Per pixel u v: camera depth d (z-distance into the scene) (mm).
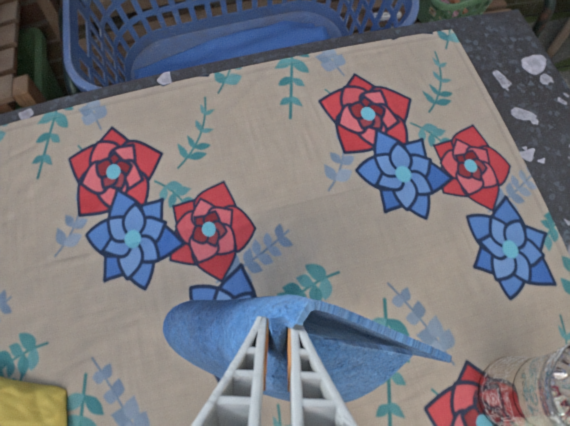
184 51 1006
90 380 413
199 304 288
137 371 418
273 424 401
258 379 152
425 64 566
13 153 511
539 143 523
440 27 594
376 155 512
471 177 503
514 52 579
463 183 500
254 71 558
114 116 531
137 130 524
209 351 251
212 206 486
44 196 489
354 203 489
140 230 475
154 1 945
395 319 440
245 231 475
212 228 476
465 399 410
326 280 455
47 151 512
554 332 434
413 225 479
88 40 777
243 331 215
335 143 518
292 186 496
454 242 472
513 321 439
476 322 439
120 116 531
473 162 510
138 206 485
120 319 437
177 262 461
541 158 515
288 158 510
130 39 1043
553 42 1529
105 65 836
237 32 1000
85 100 542
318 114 534
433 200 491
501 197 493
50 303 442
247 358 168
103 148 514
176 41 1033
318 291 451
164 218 480
